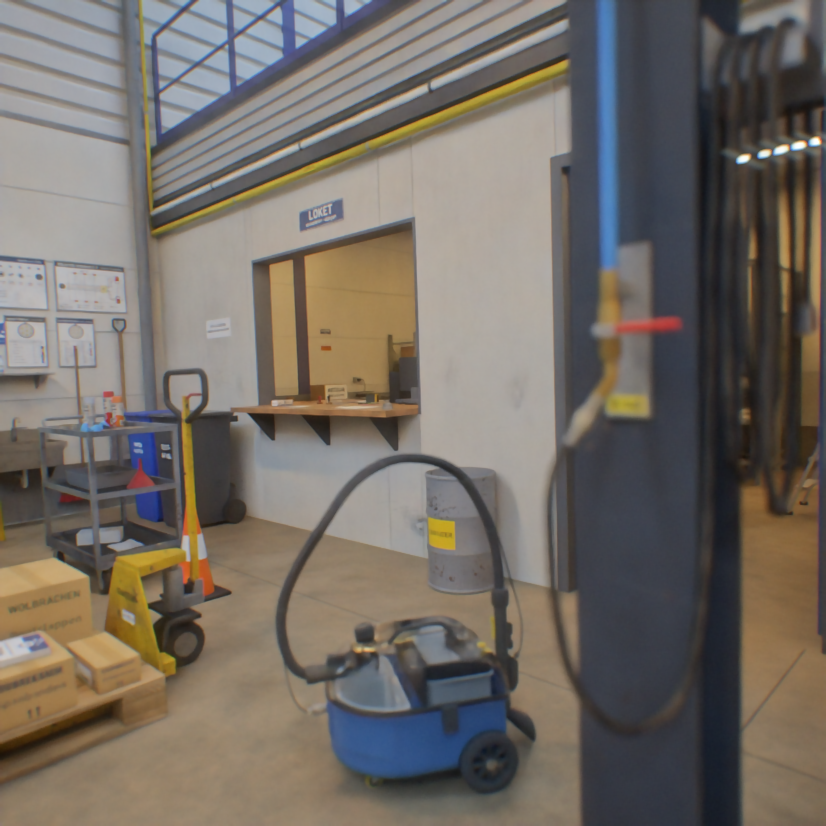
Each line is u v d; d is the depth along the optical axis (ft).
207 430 16.476
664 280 3.098
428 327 12.769
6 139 17.651
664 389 3.133
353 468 14.662
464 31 11.505
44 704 6.443
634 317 3.173
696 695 3.124
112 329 19.780
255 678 8.159
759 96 3.244
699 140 3.529
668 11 3.001
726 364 2.862
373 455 14.158
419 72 12.292
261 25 23.355
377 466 5.978
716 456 3.578
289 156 15.145
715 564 3.621
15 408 17.932
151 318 20.206
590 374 3.403
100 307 19.499
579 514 3.504
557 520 10.974
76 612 7.764
